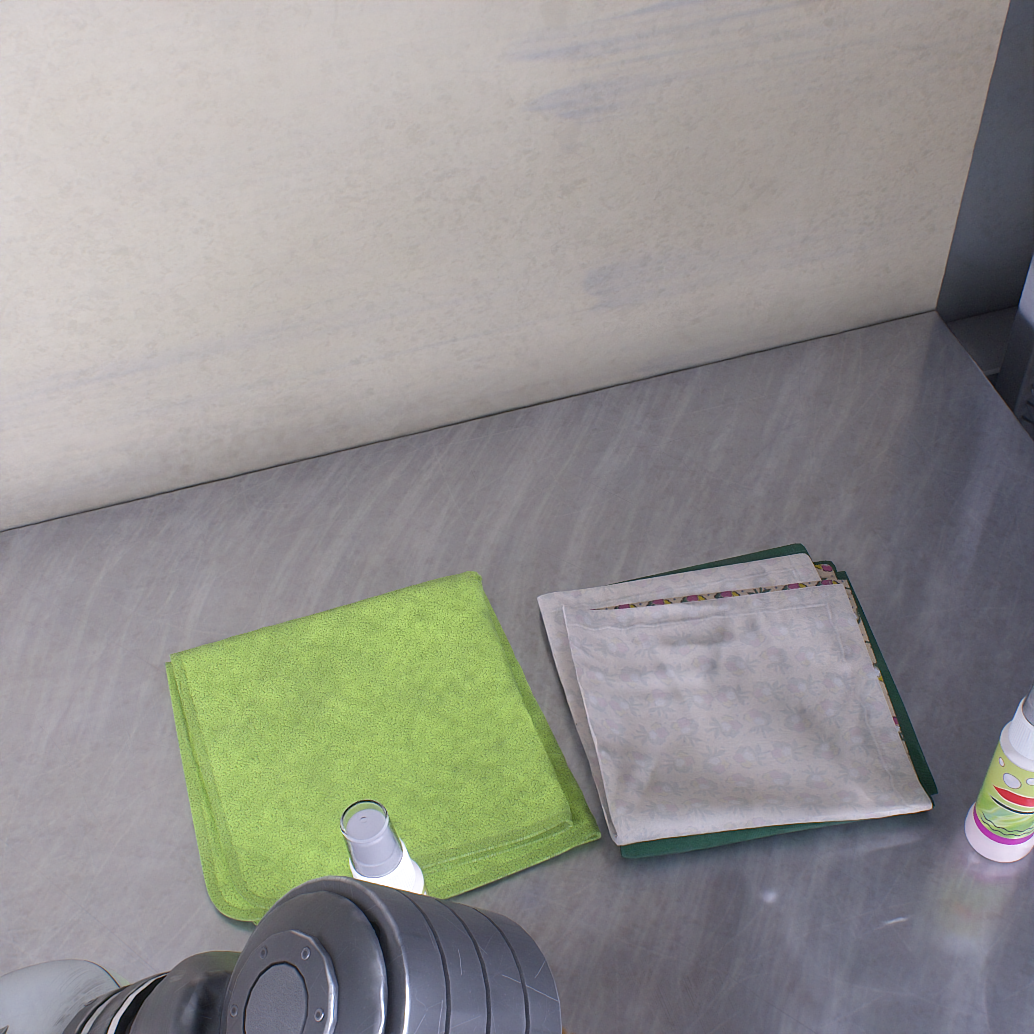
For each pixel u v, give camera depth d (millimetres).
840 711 742
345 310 797
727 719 739
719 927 683
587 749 723
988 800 681
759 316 891
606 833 712
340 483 845
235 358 796
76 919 686
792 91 788
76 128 682
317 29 685
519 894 693
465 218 780
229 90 692
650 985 666
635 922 684
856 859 703
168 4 656
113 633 783
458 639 768
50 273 728
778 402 881
